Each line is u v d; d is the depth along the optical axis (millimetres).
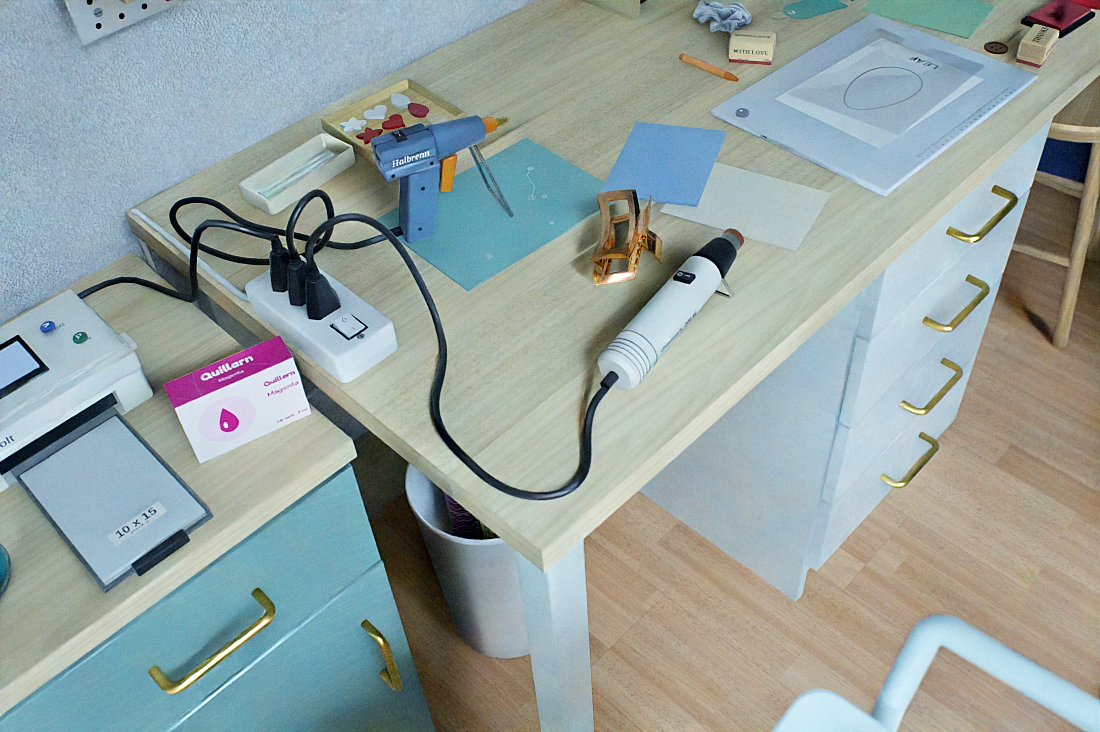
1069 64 1234
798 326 931
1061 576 1579
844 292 972
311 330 914
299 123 1227
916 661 602
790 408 1327
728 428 1453
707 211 1056
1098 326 1964
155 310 1074
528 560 804
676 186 1082
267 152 1186
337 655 1084
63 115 1033
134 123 1095
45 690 800
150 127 1112
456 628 1562
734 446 1467
